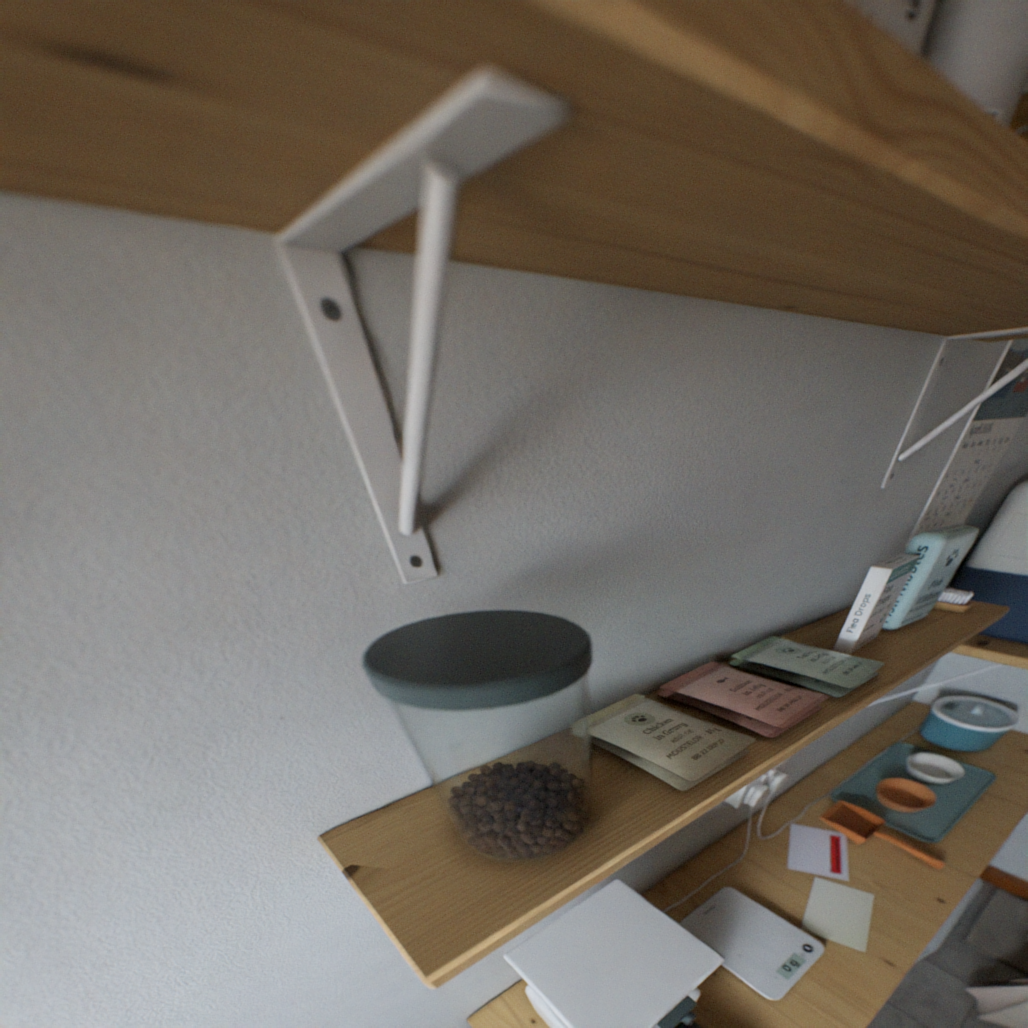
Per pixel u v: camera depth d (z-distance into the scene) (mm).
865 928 871
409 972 550
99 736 218
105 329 152
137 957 305
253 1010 413
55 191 127
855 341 366
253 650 236
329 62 86
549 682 194
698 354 289
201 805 269
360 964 475
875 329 372
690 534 385
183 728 238
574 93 96
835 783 1220
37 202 132
